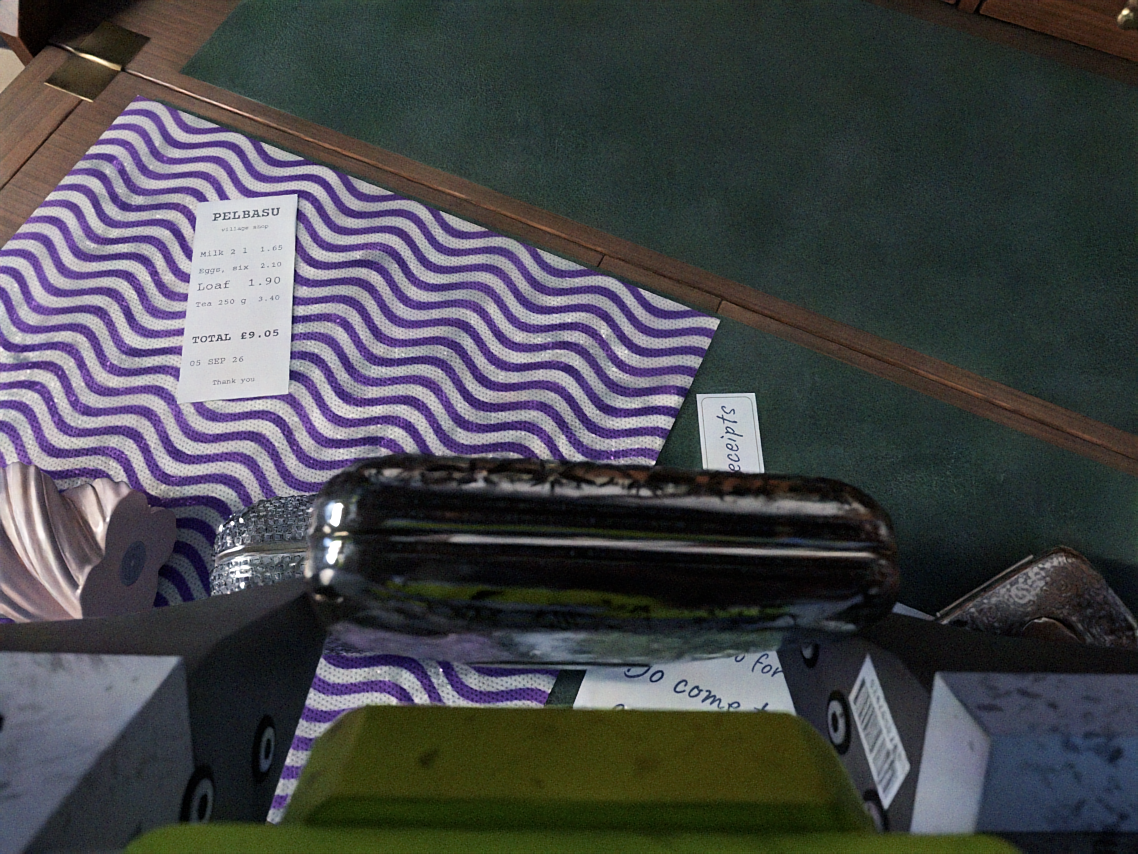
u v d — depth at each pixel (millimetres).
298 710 122
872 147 499
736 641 95
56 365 445
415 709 54
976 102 513
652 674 377
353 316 455
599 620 85
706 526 89
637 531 87
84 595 333
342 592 83
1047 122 506
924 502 409
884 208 480
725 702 372
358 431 427
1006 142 499
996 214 478
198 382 438
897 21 542
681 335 447
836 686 111
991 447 420
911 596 390
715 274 464
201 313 455
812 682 120
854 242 471
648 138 504
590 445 422
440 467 88
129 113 517
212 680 89
